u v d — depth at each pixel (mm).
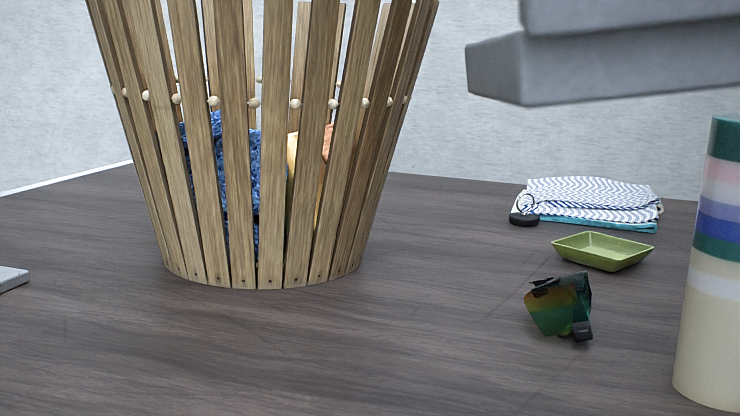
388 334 603
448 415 478
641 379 541
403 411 480
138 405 474
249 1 893
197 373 521
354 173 682
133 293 670
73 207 971
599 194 1081
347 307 658
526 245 883
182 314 626
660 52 248
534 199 984
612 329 634
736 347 488
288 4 574
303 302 666
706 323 497
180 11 579
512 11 1293
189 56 594
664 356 583
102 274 717
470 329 621
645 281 767
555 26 229
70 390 489
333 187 671
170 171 657
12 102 1653
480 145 1360
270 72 597
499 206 1083
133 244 819
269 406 479
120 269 734
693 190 1268
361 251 764
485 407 490
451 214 1022
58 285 682
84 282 693
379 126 679
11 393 482
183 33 587
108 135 1596
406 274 756
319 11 584
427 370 541
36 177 1678
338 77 1413
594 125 1293
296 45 898
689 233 973
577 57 249
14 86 1642
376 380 522
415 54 687
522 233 937
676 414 492
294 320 624
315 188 660
